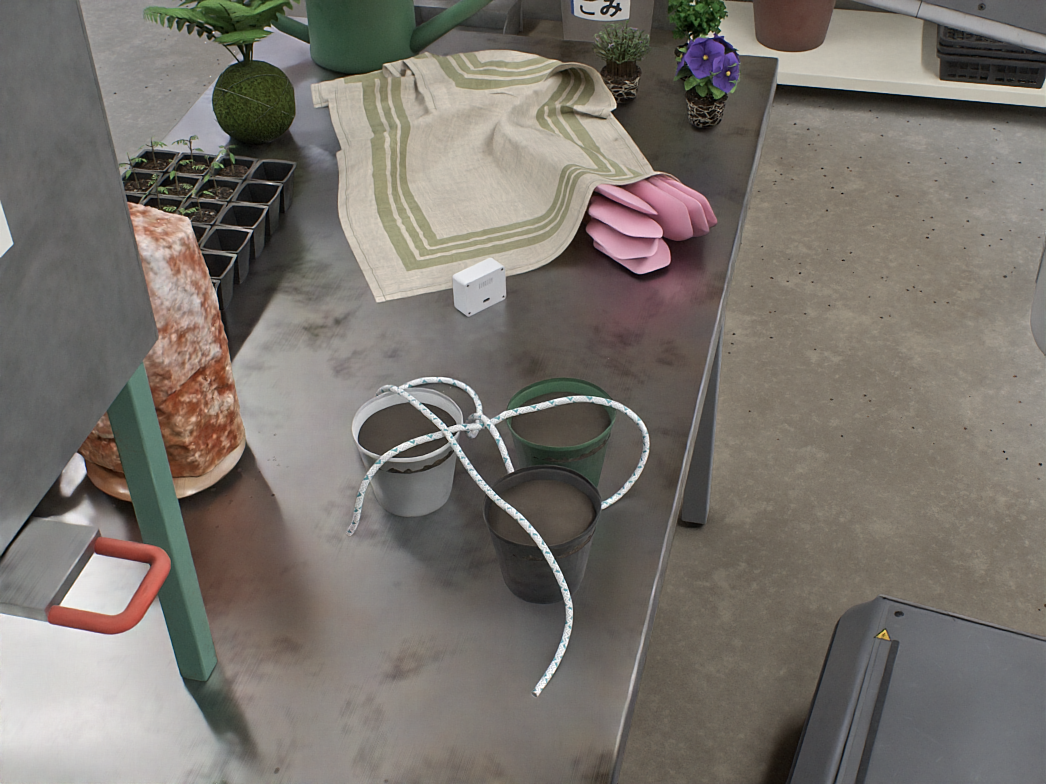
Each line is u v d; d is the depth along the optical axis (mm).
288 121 1657
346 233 1511
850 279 2805
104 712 1025
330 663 1055
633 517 1167
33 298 729
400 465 1122
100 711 1026
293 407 1289
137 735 1008
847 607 2137
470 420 1170
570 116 1700
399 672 1046
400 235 1505
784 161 3168
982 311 2711
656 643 2092
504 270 1391
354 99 1731
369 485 1205
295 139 1677
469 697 1027
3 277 700
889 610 1786
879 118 3311
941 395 2519
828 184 3087
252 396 1303
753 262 2860
